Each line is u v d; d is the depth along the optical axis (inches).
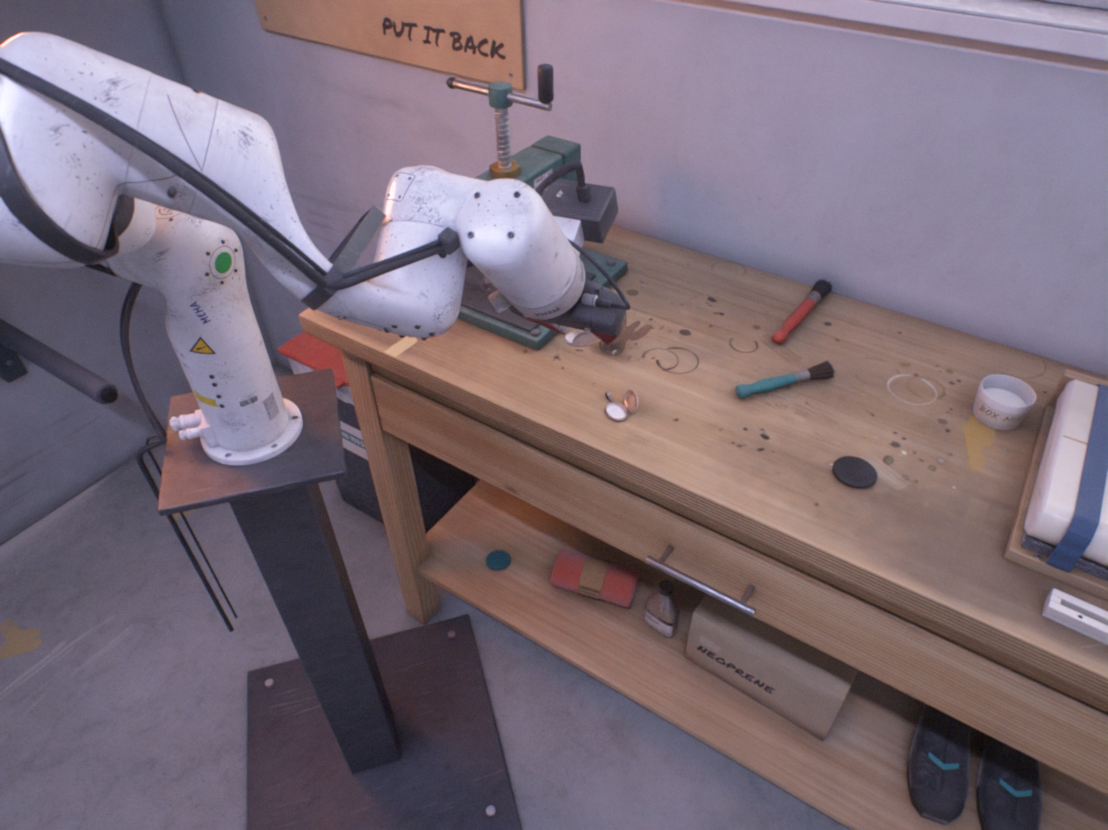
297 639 48.03
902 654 38.38
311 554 43.41
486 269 23.34
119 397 84.76
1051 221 41.54
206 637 71.26
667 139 51.47
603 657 60.47
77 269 75.72
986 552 34.81
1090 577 32.94
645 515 43.55
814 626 40.92
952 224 44.47
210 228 30.65
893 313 49.22
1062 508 32.51
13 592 74.92
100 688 67.42
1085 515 32.08
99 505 83.40
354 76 64.18
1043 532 32.88
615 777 61.80
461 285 24.45
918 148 43.13
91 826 58.91
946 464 39.02
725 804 60.27
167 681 67.94
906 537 35.46
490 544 68.88
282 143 74.72
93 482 85.91
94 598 74.43
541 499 48.62
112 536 80.19
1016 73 38.59
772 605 41.87
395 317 23.15
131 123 19.01
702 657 58.83
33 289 72.92
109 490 85.06
